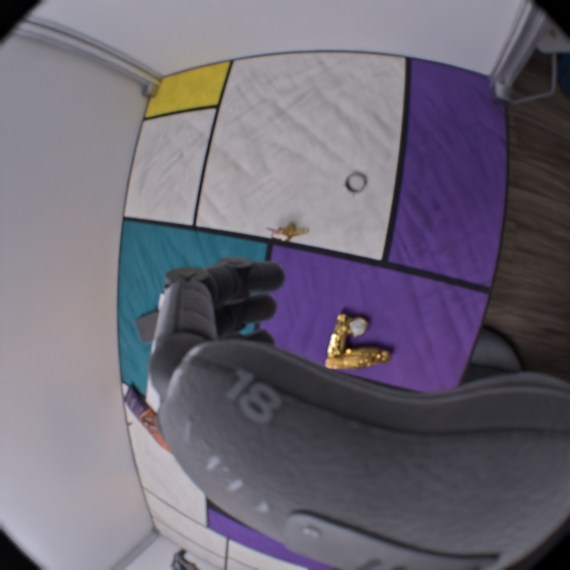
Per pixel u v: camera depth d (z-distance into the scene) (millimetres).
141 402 562
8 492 213
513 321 912
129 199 515
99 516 485
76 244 429
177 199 467
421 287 346
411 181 332
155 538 727
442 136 305
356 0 200
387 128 331
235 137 413
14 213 280
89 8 163
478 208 303
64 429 424
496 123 268
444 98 291
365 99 334
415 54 284
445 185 316
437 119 303
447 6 154
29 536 203
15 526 178
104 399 553
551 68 569
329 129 360
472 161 295
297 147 380
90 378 508
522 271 876
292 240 401
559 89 591
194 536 657
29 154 272
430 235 333
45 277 372
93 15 185
